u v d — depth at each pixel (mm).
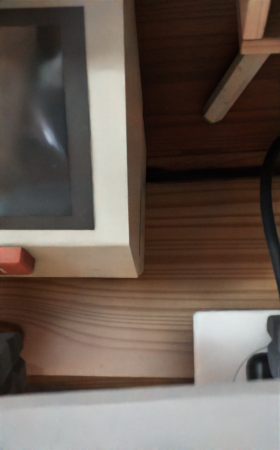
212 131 239
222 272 254
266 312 211
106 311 257
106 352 248
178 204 274
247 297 247
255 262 253
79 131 130
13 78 126
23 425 63
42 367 251
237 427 59
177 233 267
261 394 66
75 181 134
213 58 186
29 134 130
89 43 123
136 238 173
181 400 66
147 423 61
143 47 181
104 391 71
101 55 124
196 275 256
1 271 151
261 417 61
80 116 128
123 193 135
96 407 66
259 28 120
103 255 151
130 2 145
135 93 167
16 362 120
